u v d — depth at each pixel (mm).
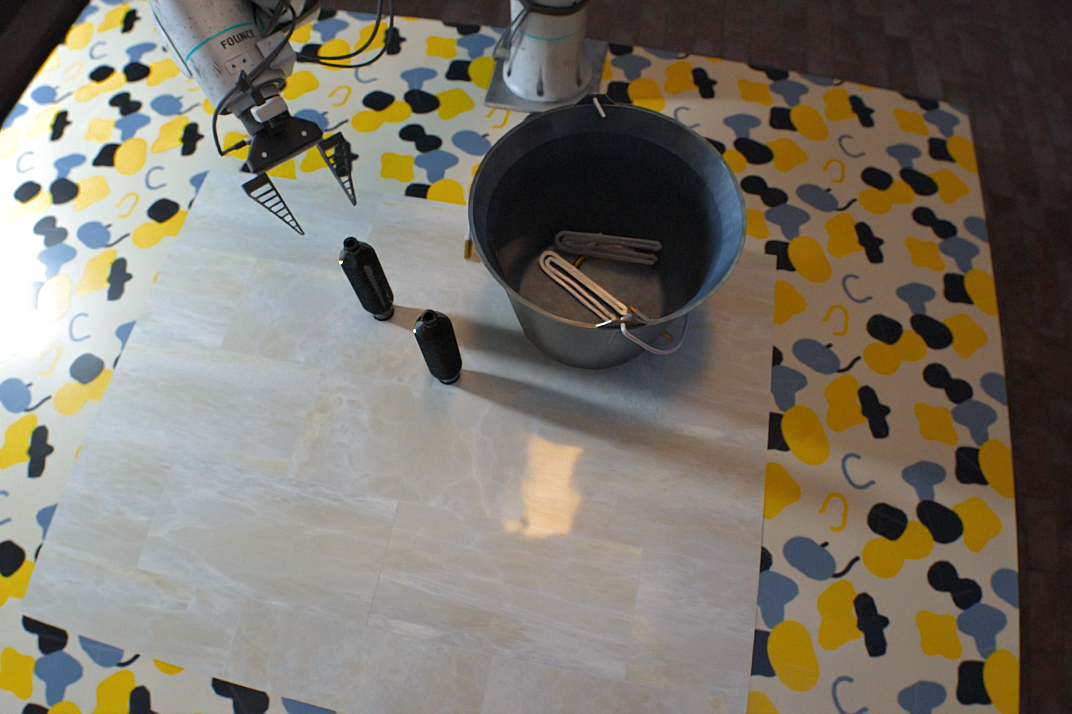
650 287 958
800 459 860
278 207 1024
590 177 892
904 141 1086
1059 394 1719
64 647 756
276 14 756
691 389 900
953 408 888
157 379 905
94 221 1018
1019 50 2293
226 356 920
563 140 829
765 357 919
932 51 2267
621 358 866
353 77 1140
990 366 914
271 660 758
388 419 882
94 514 826
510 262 904
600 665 758
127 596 784
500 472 852
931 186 1047
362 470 853
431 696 744
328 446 866
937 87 2190
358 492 842
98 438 869
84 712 726
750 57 2231
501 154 783
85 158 1074
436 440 870
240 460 858
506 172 803
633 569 803
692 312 948
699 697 743
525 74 1072
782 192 1038
